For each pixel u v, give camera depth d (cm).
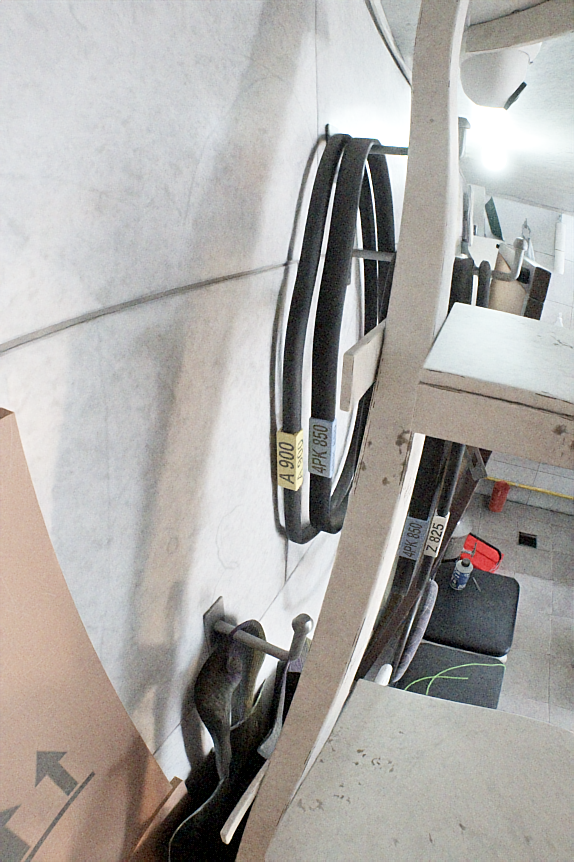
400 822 15.8
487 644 130.4
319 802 17.1
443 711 21.8
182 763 29.5
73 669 15.6
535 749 18.2
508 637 131.2
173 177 16.5
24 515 12.7
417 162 16.1
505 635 132.2
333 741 20.8
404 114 51.2
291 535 35.6
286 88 22.1
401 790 17.3
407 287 16.5
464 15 18.0
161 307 18.1
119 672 20.1
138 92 13.0
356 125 34.3
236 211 21.2
